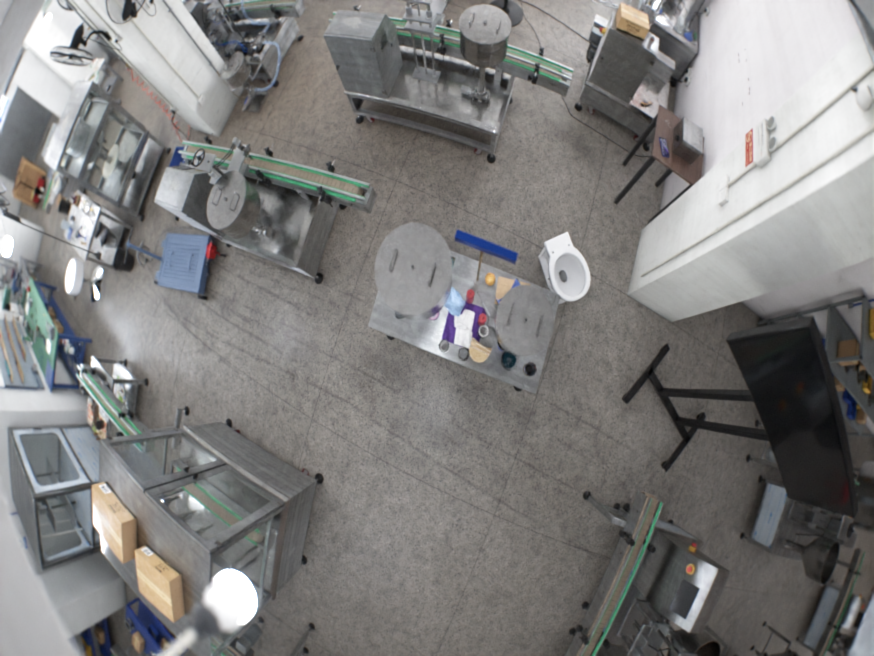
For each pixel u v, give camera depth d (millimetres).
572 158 3495
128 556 1335
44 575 1506
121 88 3732
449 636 3135
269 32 3108
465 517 3237
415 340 2637
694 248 2200
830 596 2648
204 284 3315
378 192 3467
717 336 3355
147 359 3347
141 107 3657
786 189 1219
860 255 966
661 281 2739
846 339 2096
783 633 2991
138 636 2229
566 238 2998
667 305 3071
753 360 1611
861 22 371
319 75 3593
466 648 3122
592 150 3504
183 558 1443
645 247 3199
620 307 3379
